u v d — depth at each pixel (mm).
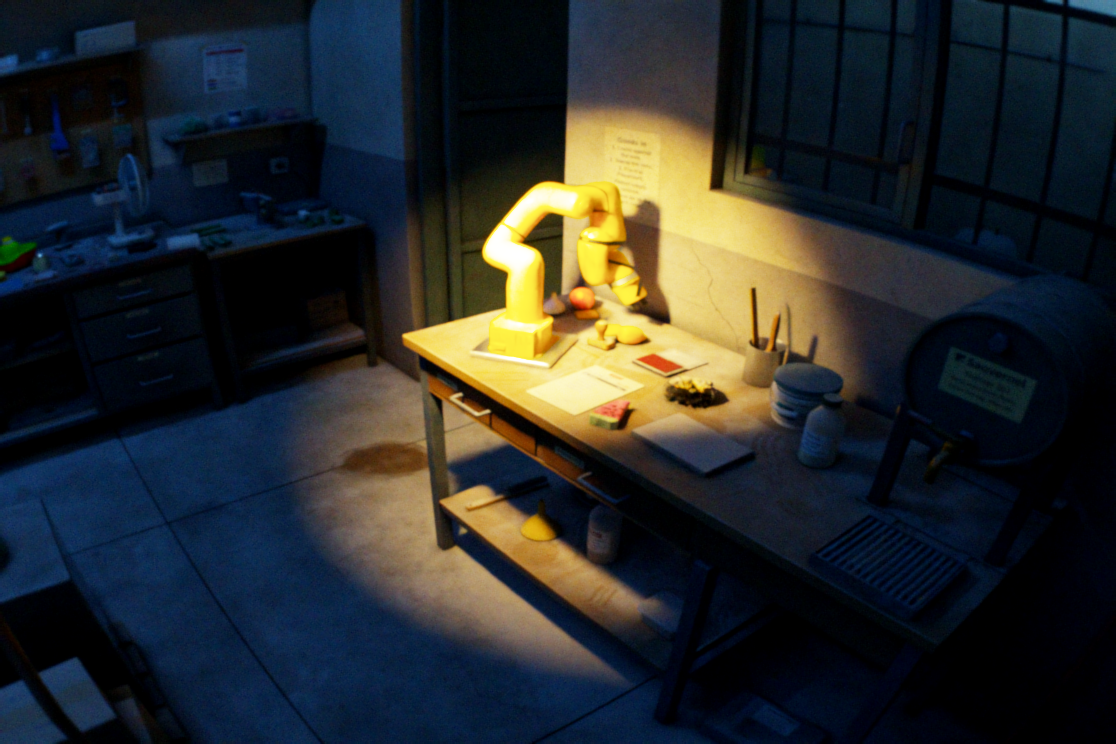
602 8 1823
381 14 2626
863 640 1166
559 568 2016
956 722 1684
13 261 2550
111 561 2266
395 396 3338
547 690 1889
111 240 2796
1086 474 1285
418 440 3020
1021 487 1074
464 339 1977
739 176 1795
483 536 2138
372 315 3460
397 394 3355
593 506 2266
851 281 1606
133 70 2732
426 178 2935
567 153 2160
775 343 1718
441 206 3041
